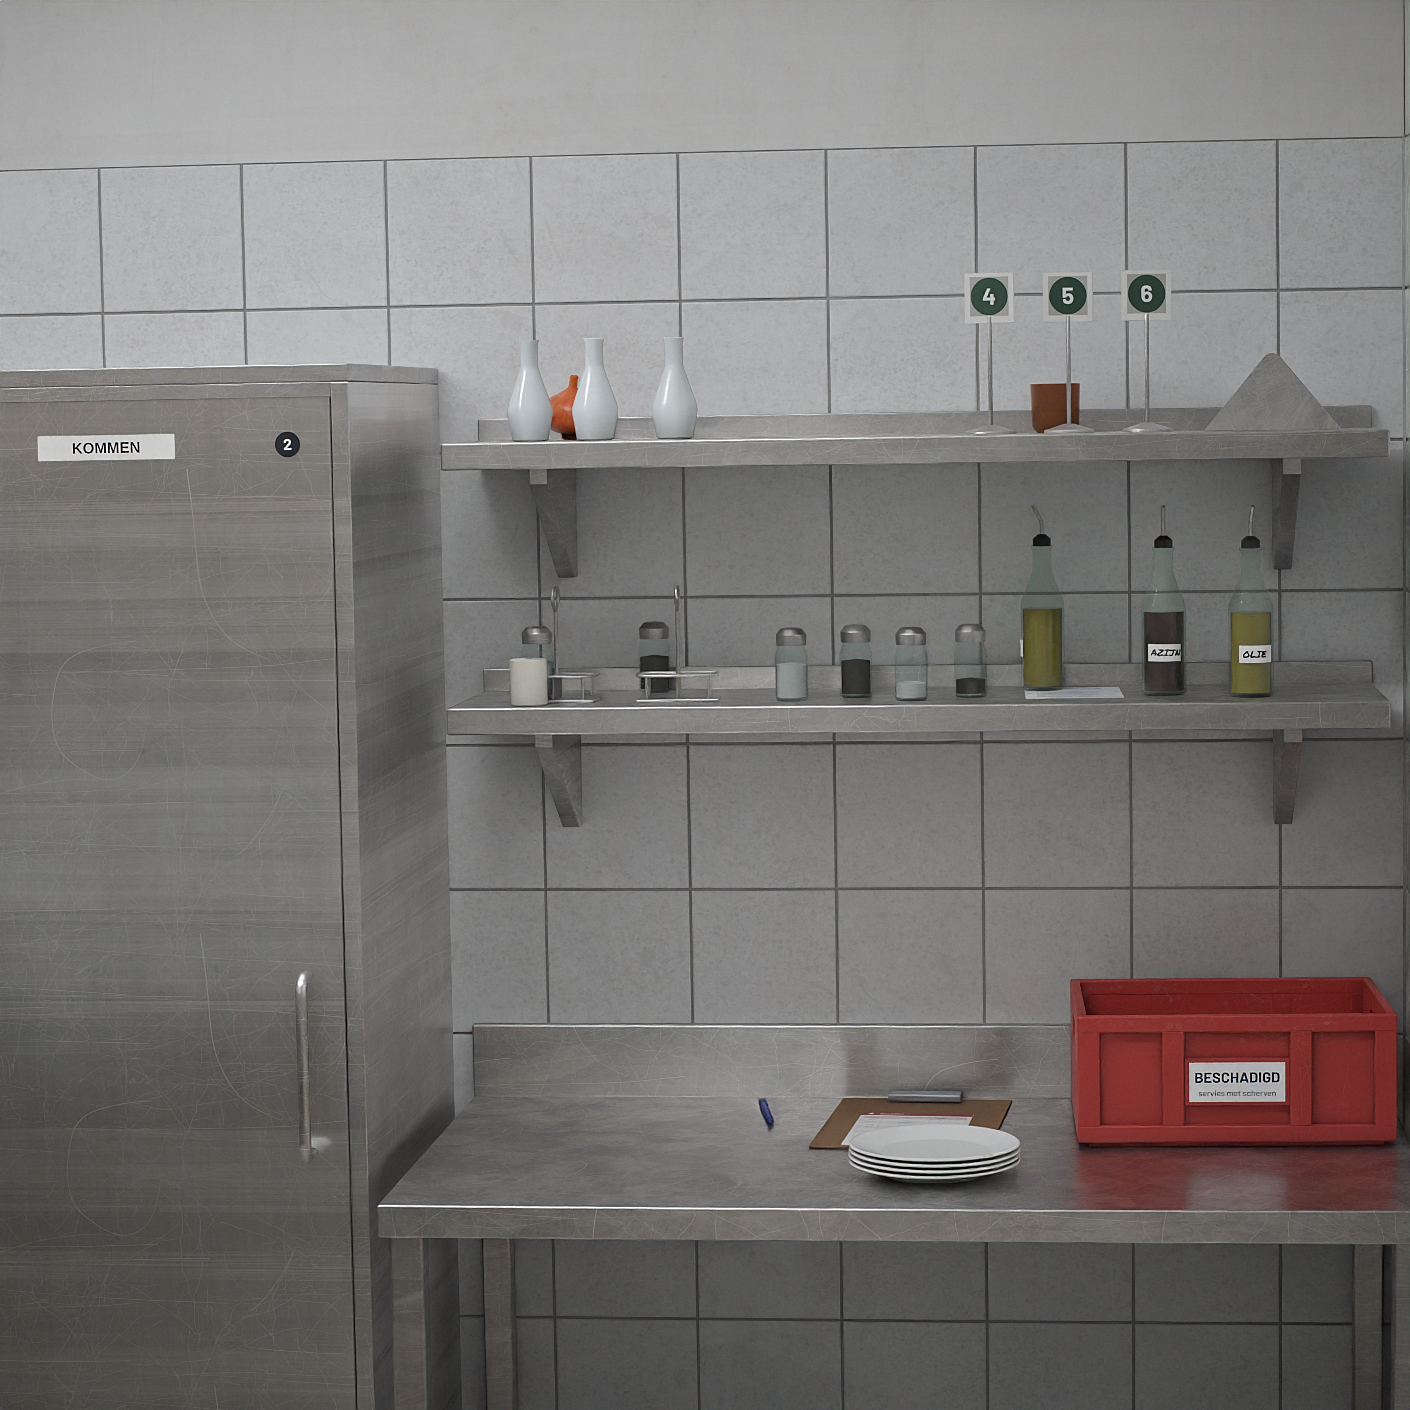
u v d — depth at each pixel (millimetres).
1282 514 4606
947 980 4872
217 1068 4372
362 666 4350
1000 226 4777
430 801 4792
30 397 4321
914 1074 4866
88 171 4899
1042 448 4497
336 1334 4386
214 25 4864
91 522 4330
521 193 4840
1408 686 4733
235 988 4361
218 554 4317
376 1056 4416
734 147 4806
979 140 4771
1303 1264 4855
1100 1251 4883
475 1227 4248
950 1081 4861
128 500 4323
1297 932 4817
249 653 4323
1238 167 4738
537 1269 4966
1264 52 4723
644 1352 4961
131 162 4893
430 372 4814
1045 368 4787
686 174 4815
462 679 4906
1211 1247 4866
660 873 4900
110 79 4886
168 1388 4414
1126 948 4843
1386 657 4773
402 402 4616
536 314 4852
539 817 4911
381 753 4463
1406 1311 4154
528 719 4595
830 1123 4684
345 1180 4368
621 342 4843
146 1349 4413
